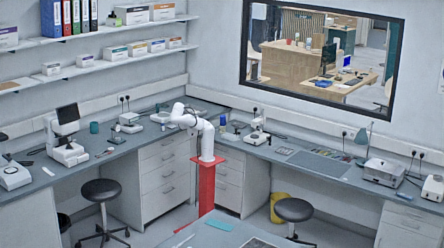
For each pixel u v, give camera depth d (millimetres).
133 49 3992
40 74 3401
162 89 4631
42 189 3008
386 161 3546
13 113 3325
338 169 3665
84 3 3377
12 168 2954
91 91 3940
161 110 4502
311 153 3951
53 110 3645
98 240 3870
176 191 4299
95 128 3841
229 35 4462
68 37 3333
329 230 4183
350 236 4087
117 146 3637
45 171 3145
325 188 4197
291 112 4206
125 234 3929
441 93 3346
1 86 3057
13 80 3225
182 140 4191
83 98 3883
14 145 3395
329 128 4004
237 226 2707
